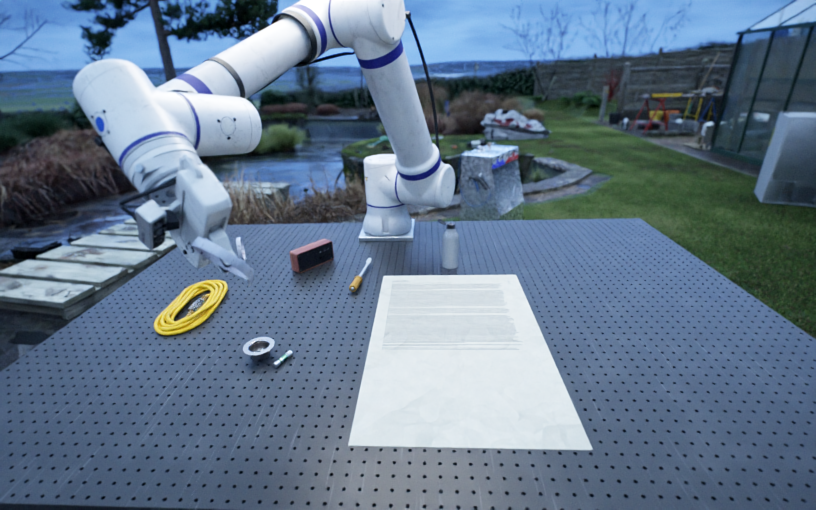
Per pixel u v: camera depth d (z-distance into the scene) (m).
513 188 3.226
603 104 10.593
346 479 0.663
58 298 2.616
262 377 0.896
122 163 0.565
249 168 9.109
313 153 11.247
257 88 0.917
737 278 2.798
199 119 0.639
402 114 1.209
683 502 0.609
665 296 1.146
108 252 3.298
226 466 0.694
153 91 0.600
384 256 1.464
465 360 0.924
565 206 4.369
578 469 0.665
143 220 0.525
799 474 0.643
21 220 6.154
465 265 1.373
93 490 0.662
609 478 0.649
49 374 0.931
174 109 0.607
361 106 17.347
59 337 1.067
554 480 0.652
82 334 1.076
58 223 5.981
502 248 1.492
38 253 3.418
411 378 0.876
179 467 0.695
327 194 4.608
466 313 1.101
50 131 10.847
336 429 0.758
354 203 4.536
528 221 1.743
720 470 0.655
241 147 0.734
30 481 0.681
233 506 0.628
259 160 9.996
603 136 8.502
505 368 0.894
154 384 0.888
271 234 1.710
